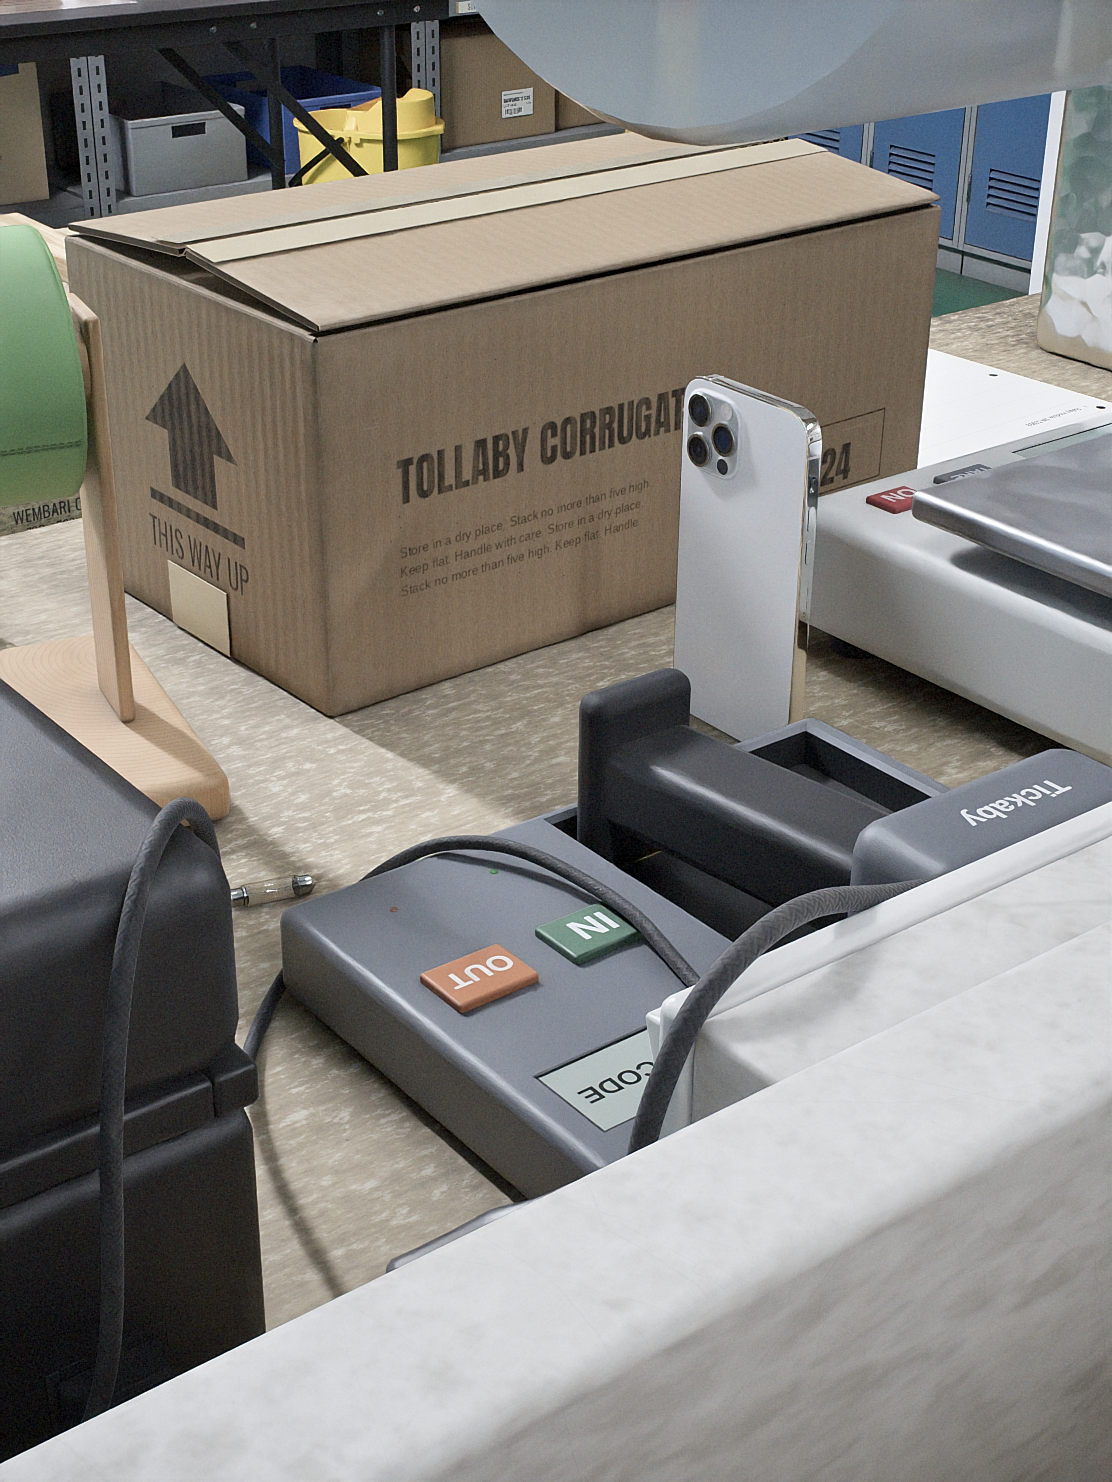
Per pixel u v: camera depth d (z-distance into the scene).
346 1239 0.605
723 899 0.732
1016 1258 0.341
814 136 5.043
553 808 0.829
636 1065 0.620
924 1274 0.325
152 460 0.950
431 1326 0.288
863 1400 0.328
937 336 1.397
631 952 0.672
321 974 0.679
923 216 1.018
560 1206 0.311
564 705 0.909
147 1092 0.486
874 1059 0.344
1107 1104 0.341
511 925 0.685
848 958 0.394
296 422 0.846
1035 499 0.866
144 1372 0.497
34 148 4.861
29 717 0.528
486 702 0.910
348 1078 0.672
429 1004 0.645
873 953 0.395
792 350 0.992
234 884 0.775
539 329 0.890
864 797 0.798
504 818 0.821
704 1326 0.294
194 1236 0.505
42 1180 0.470
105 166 4.858
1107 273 1.309
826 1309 0.312
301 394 0.837
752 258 0.955
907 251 1.019
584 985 0.655
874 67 0.370
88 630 0.971
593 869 0.717
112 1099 0.449
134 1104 0.482
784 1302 0.304
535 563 0.936
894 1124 0.329
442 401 0.870
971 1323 0.340
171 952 0.469
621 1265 0.300
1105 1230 0.356
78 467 0.762
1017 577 0.858
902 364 1.047
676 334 0.941
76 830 0.477
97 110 4.797
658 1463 0.299
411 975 0.659
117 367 0.950
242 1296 0.522
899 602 0.897
